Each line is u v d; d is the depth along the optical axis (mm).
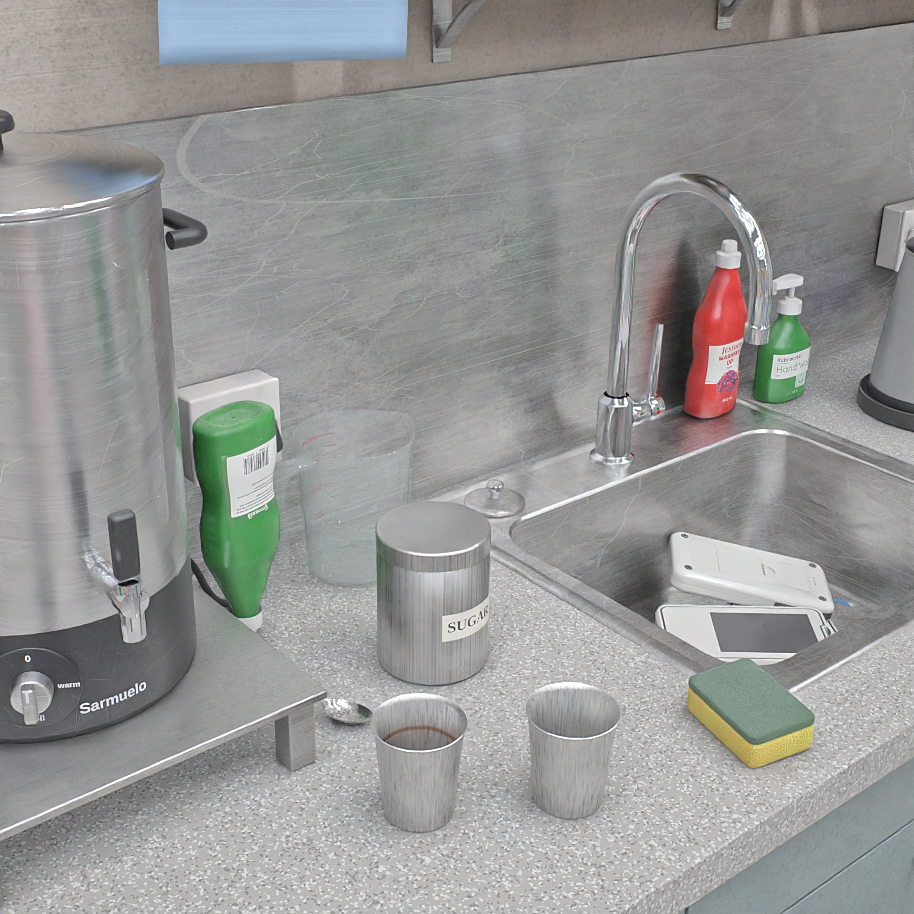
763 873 1159
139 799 1052
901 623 1292
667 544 1656
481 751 1111
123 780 965
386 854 999
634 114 1540
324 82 1275
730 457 1689
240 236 1263
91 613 970
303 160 1279
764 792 1070
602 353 1644
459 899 959
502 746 1118
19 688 957
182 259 1232
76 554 946
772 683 1143
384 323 1409
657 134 1576
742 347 1821
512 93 1415
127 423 940
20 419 891
